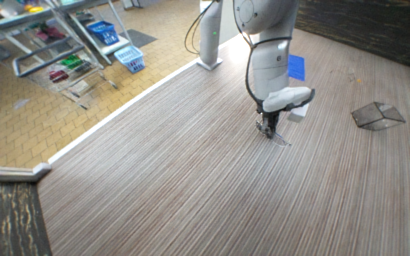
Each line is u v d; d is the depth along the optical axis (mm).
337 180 288
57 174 314
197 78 510
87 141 368
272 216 257
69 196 284
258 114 405
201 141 360
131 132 382
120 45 1910
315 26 738
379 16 533
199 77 513
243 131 373
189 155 339
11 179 255
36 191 287
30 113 1481
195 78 510
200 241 238
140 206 274
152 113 419
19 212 231
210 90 469
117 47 1897
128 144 360
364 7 548
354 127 370
